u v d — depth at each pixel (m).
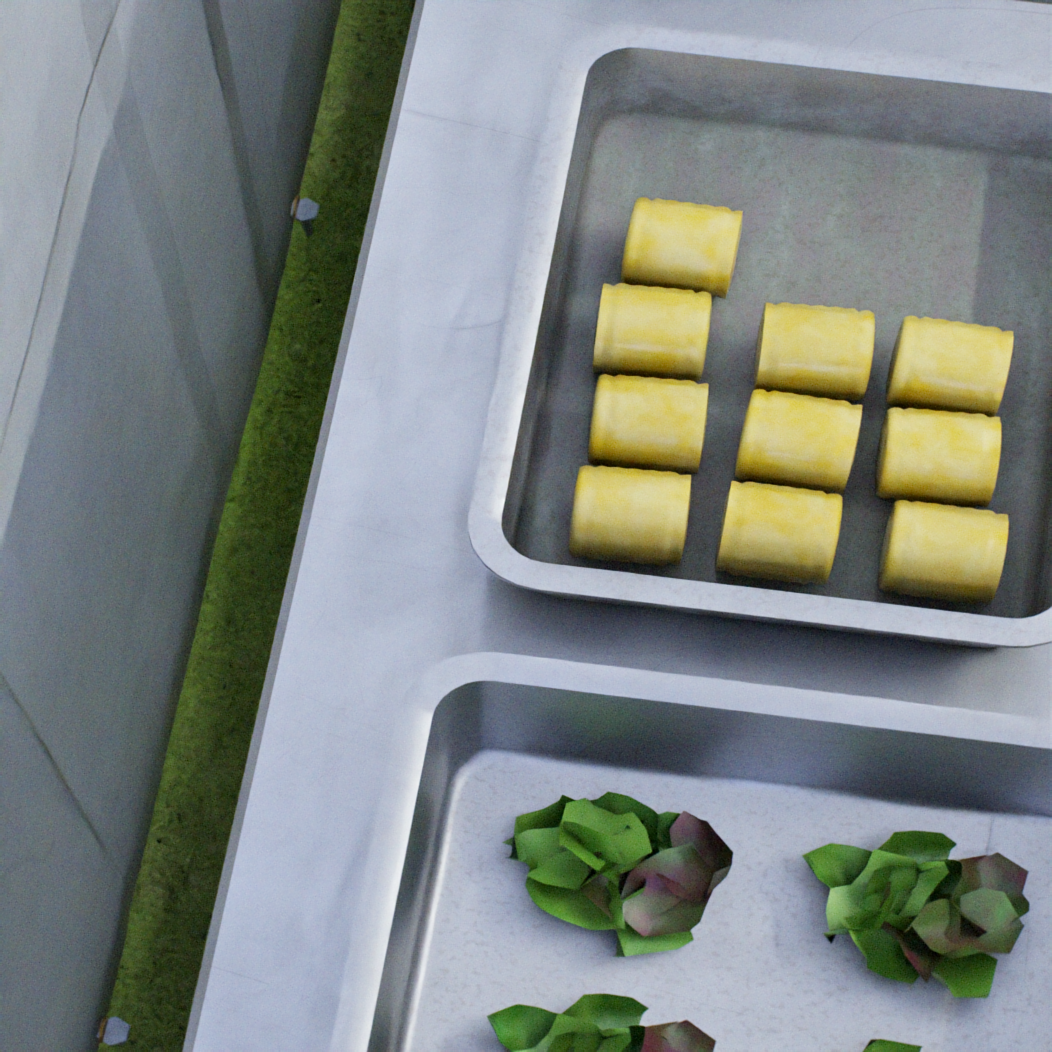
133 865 2.135
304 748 1.302
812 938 1.266
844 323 1.334
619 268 1.400
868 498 1.351
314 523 1.346
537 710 1.240
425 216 1.412
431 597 1.331
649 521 1.295
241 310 2.197
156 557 2.037
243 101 2.055
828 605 1.262
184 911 2.181
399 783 1.192
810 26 1.457
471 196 1.417
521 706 1.238
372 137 2.449
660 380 1.330
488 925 1.268
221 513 2.282
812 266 1.400
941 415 1.322
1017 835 1.285
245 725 2.241
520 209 1.414
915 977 1.243
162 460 2.002
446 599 1.331
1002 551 1.287
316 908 1.272
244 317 2.220
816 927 1.268
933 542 1.288
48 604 1.692
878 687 1.314
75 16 1.525
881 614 1.260
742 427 1.366
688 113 1.425
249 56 2.047
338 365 1.383
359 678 1.315
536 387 1.338
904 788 1.276
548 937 1.266
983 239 1.407
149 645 2.069
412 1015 1.251
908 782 1.268
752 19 1.458
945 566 1.289
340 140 2.452
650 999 1.255
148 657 2.064
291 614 1.328
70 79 1.545
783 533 1.292
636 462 1.327
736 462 1.325
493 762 1.298
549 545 1.341
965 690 1.314
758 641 1.323
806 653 1.321
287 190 2.344
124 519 1.887
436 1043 1.247
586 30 1.456
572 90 1.367
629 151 1.426
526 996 1.255
